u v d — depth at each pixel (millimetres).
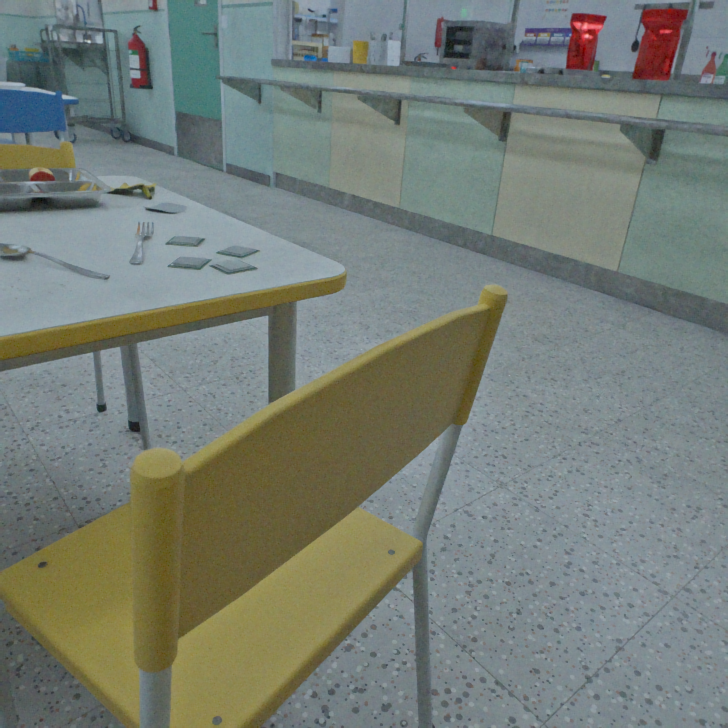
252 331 2091
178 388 1695
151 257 796
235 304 694
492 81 2877
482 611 1052
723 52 4227
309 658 548
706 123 2234
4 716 660
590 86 2519
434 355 501
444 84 3118
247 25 4357
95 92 7019
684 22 2374
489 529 1246
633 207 2516
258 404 1644
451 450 651
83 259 770
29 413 1530
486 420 1646
